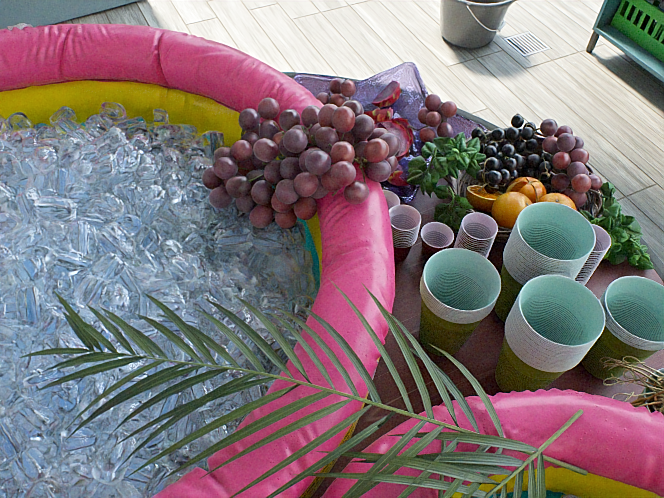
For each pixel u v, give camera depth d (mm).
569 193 982
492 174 938
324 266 686
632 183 2114
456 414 575
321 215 727
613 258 924
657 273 937
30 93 936
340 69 2483
